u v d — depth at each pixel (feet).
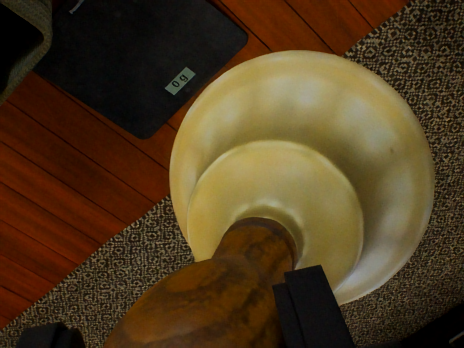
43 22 3.036
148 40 4.159
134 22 4.073
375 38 4.442
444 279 6.050
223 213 0.559
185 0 4.032
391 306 6.181
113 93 4.353
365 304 6.111
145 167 4.853
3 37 3.652
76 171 4.790
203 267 0.356
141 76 4.306
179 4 4.042
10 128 4.500
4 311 5.563
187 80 4.368
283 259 0.465
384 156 0.651
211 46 4.243
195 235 0.583
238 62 4.431
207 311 0.305
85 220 5.079
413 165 0.678
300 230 0.535
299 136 0.581
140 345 0.286
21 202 4.893
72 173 4.796
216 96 0.709
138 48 4.183
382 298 6.092
